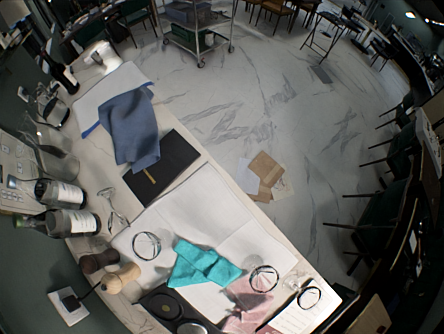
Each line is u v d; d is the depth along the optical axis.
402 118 1.134
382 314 0.372
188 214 0.433
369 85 1.857
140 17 1.523
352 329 0.388
